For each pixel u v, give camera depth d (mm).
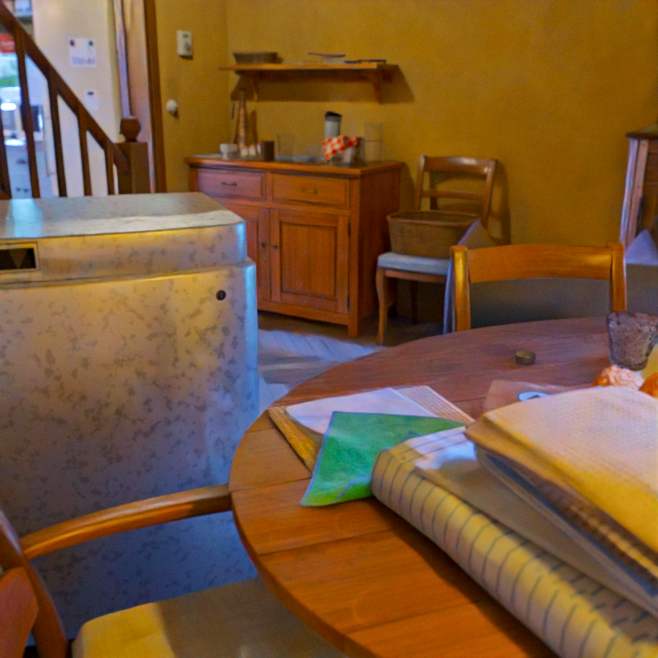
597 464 711
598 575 685
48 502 1652
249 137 4342
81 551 1709
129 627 1026
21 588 977
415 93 3982
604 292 2456
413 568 834
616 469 700
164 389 1670
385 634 733
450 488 839
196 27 4244
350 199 3788
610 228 3659
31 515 1650
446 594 791
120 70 4071
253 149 4264
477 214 3982
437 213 3908
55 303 1531
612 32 3432
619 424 792
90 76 4234
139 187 2771
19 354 1541
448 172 4003
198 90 4341
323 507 953
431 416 1177
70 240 1534
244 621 1036
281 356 3713
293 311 4154
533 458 750
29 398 1573
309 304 4085
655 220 3057
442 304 4222
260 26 4349
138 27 3934
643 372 1404
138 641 998
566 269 1788
